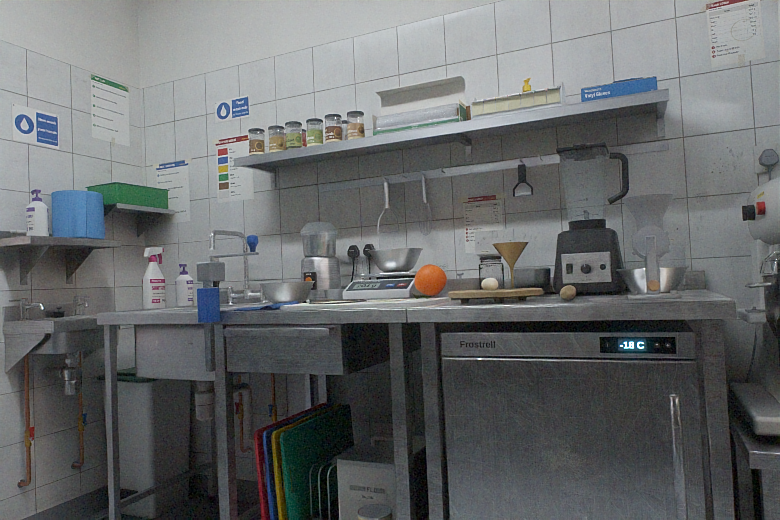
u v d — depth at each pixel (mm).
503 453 1434
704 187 1853
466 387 1476
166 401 2517
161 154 2836
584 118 1954
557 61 2051
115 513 2126
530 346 1411
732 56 1825
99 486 2568
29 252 2272
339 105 2420
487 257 1835
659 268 1477
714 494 1235
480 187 2161
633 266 1937
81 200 2349
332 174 2429
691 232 1866
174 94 2807
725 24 1835
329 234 2242
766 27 1789
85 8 2642
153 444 2448
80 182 2567
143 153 2887
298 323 1652
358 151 2297
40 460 2330
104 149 2691
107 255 2674
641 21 1938
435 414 1501
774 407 1423
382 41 2341
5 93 2284
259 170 2458
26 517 2265
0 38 2280
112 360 2151
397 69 2311
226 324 1762
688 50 1878
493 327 1587
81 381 2312
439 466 1494
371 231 2349
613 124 1970
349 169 2396
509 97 1895
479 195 2162
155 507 2450
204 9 2737
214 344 1756
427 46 2259
